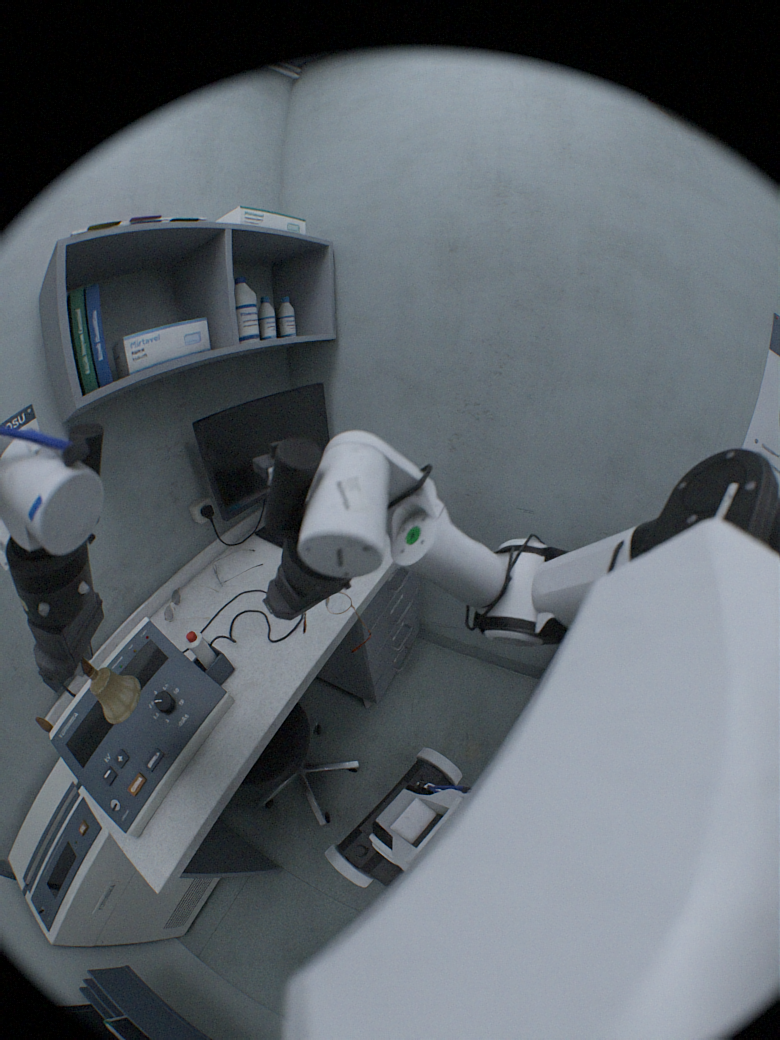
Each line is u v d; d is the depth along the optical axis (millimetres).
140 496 619
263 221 338
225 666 596
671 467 647
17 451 77
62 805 315
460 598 354
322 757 1213
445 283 573
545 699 78
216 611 760
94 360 256
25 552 108
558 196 265
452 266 529
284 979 459
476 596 348
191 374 604
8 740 253
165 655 530
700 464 159
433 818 512
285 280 631
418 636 1685
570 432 739
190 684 526
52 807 294
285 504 234
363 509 212
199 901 597
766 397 343
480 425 844
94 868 253
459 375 761
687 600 67
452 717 1369
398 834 447
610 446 708
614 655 74
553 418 735
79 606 176
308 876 830
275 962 515
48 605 140
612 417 653
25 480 83
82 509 130
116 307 286
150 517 672
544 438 787
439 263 532
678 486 174
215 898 672
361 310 702
